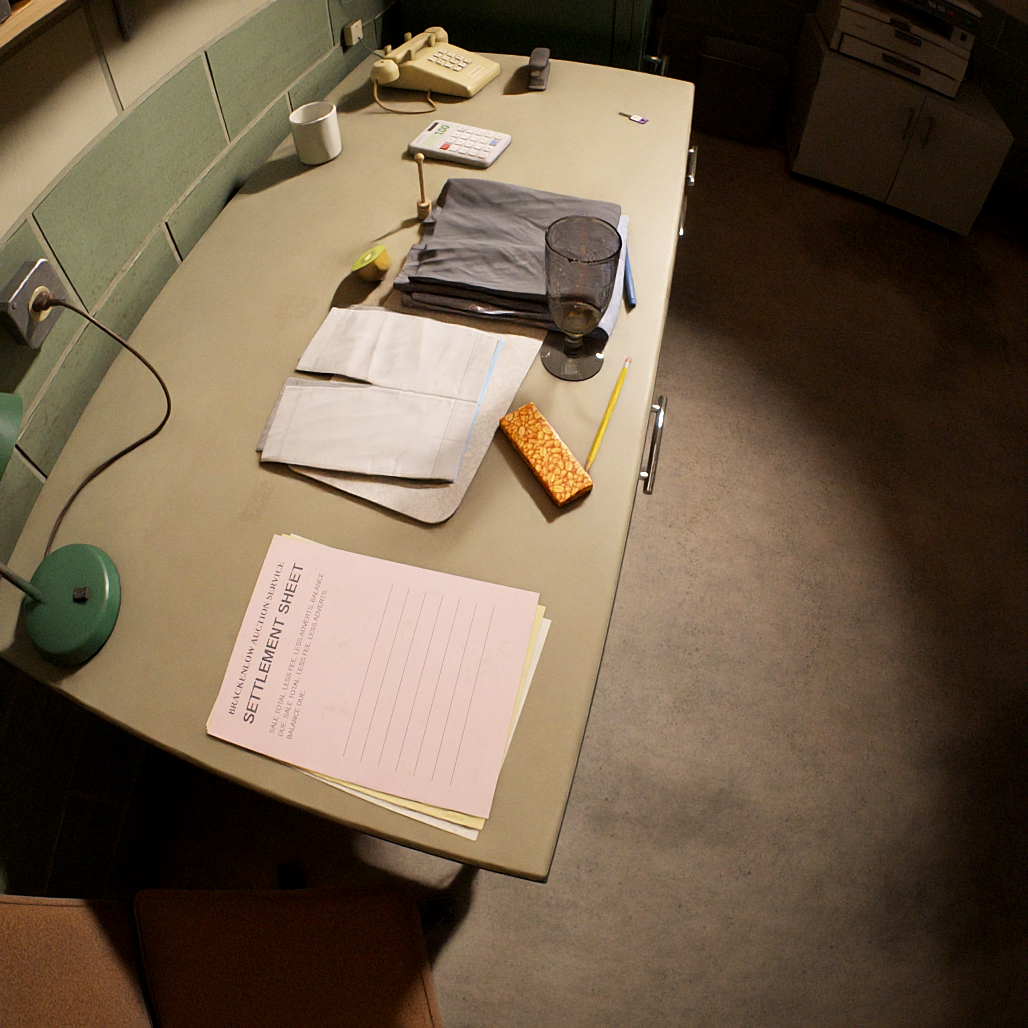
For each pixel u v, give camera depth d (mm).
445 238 860
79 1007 485
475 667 610
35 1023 399
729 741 1282
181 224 884
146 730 573
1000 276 2022
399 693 598
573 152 993
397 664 611
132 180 736
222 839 1175
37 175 556
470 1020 1015
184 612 633
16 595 634
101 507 690
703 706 1319
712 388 1694
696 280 1886
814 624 1396
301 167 990
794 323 1816
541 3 1178
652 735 1294
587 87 1116
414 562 661
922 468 1588
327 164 989
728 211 2061
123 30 570
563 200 889
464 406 733
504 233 861
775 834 1184
